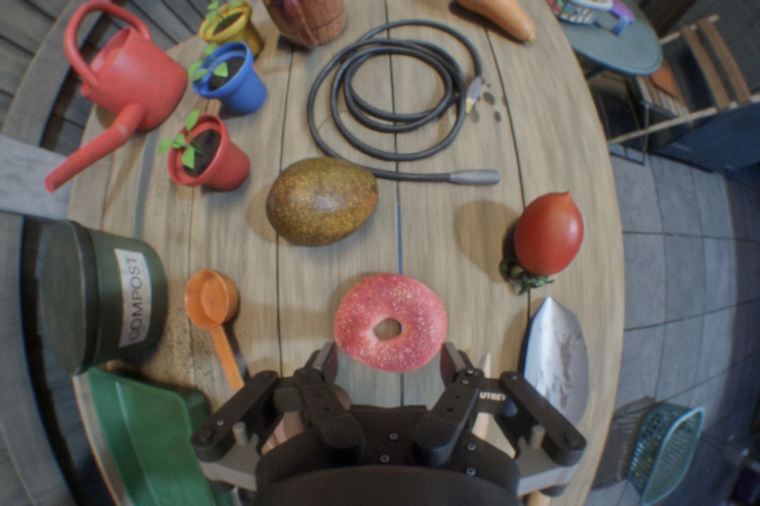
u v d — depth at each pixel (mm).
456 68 233
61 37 136
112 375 235
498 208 231
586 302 215
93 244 185
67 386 252
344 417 81
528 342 224
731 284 755
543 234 170
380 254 245
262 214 263
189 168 222
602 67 459
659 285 892
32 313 204
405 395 237
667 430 645
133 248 244
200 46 295
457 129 224
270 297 258
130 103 230
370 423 90
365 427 87
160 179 287
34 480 104
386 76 250
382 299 216
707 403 748
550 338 215
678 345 848
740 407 624
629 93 926
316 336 250
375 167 248
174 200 282
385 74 251
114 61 168
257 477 64
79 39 173
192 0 432
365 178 206
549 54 225
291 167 185
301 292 254
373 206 218
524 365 222
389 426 88
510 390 103
